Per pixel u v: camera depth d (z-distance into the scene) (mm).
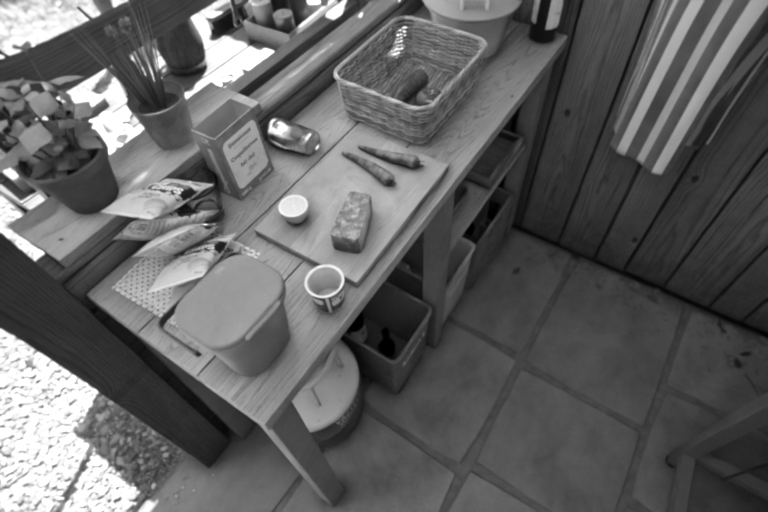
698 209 1557
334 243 918
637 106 1297
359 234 900
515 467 1532
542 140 1704
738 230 1532
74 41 886
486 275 1960
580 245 1961
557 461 1538
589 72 1440
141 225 837
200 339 674
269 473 1542
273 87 1168
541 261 1993
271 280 729
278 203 1040
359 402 1490
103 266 928
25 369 1781
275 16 1473
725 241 1585
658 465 1523
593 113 1525
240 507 1486
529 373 1712
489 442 1579
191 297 715
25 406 1698
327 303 842
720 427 1252
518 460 1543
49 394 1732
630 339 1778
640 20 1266
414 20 1247
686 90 1179
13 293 773
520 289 1916
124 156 1000
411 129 1096
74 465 1579
